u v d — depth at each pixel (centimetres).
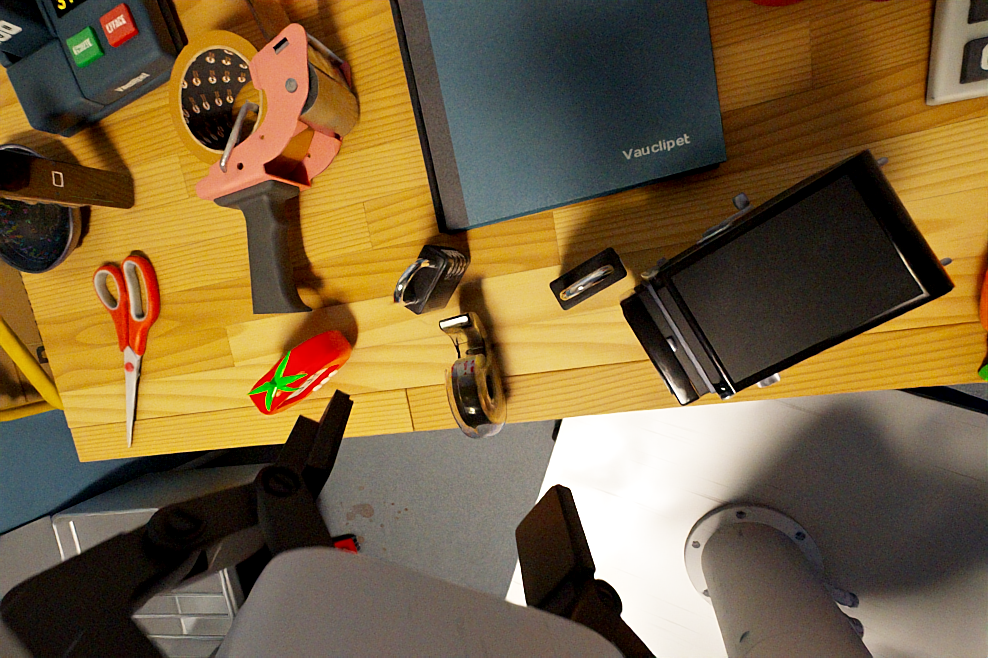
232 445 49.6
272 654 8.0
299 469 13.1
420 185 39.8
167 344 49.6
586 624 13.4
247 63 36.0
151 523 9.9
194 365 49.1
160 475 124.9
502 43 34.1
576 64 33.1
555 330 38.8
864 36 30.7
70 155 48.6
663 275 26.1
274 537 10.6
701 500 48.6
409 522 139.8
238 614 8.9
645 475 49.7
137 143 46.4
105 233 49.2
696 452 48.0
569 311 38.3
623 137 33.1
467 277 40.0
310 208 42.7
